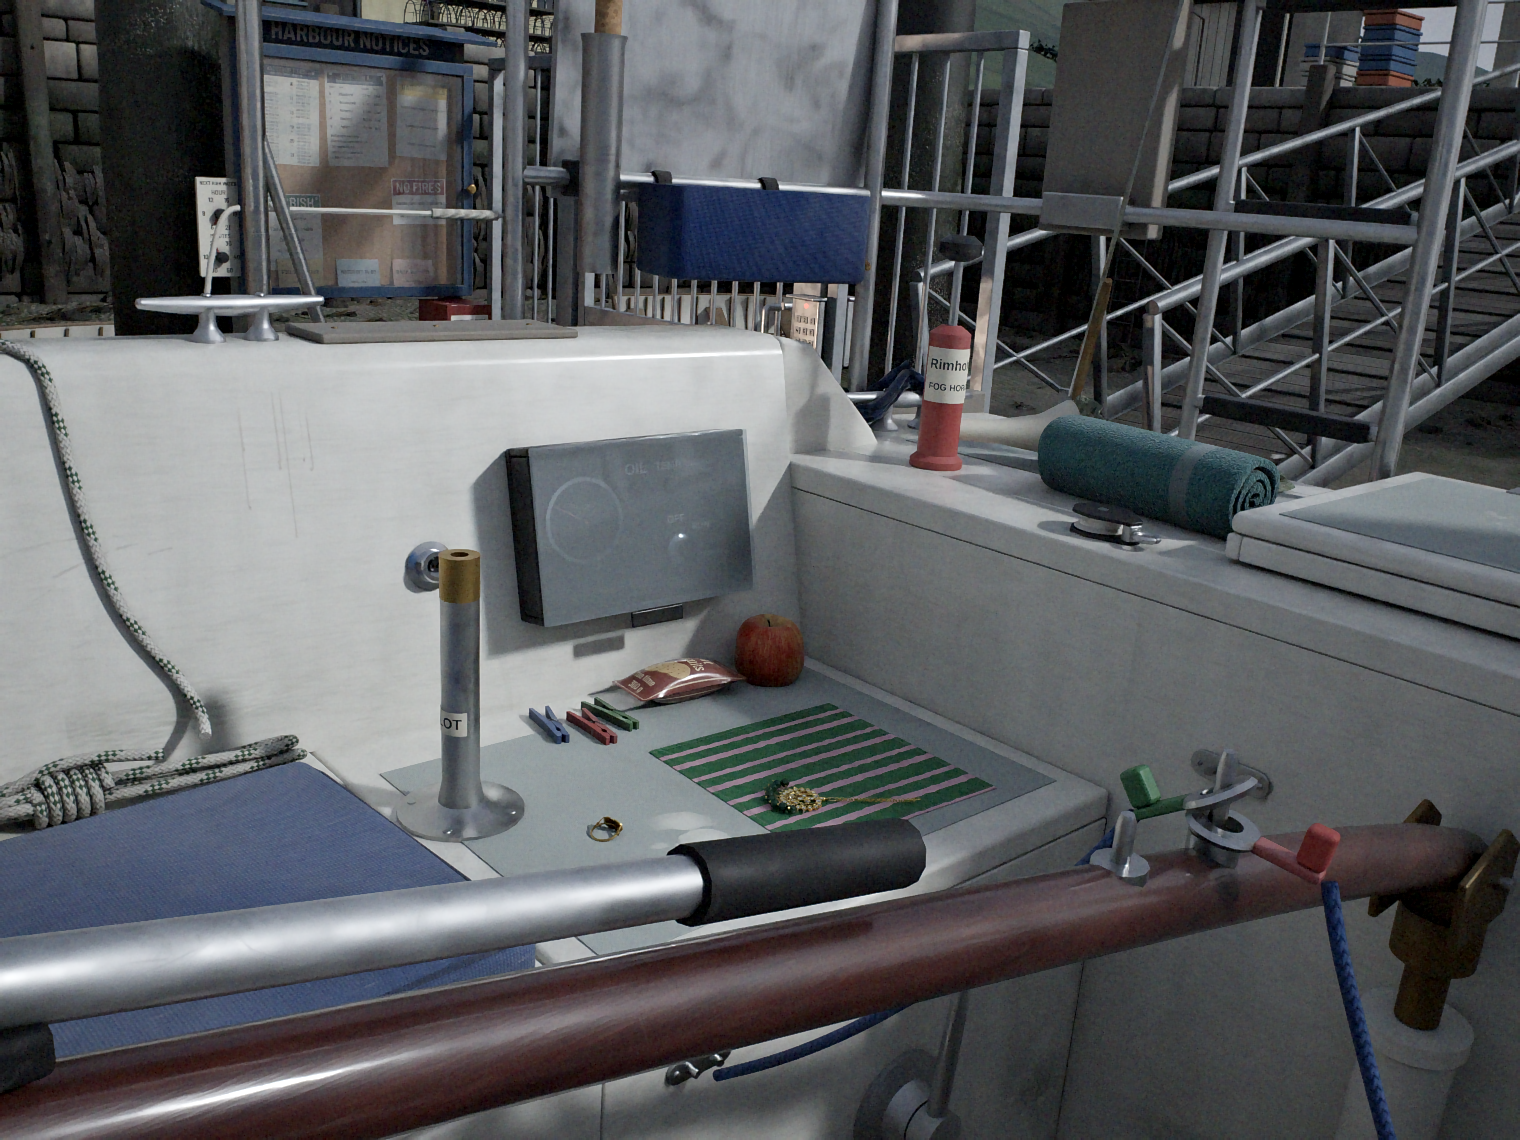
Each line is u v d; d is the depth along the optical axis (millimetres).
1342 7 1438
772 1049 951
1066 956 526
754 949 413
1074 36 1629
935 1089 1030
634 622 1284
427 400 1198
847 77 1583
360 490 1167
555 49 1426
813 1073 993
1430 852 809
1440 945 902
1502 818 927
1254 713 1066
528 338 1276
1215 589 1077
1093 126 1628
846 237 1479
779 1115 978
